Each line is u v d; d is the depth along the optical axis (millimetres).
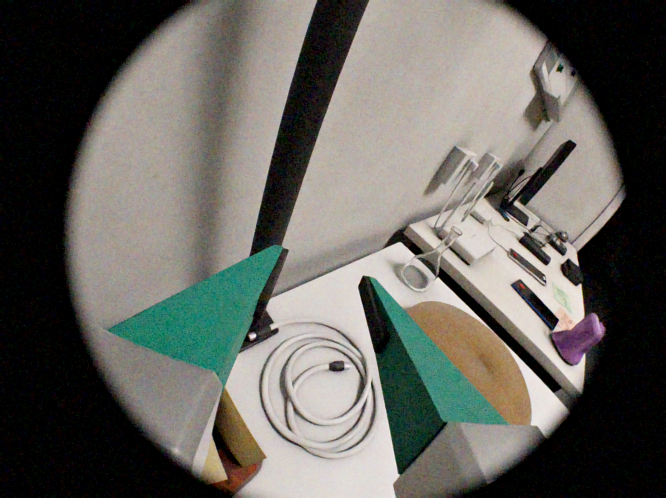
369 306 70
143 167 169
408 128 372
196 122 175
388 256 570
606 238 5021
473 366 349
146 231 206
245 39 156
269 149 238
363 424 284
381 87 275
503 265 717
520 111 704
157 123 156
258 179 254
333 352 347
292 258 416
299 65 139
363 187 407
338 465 245
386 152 379
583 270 3837
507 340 575
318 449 246
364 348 371
